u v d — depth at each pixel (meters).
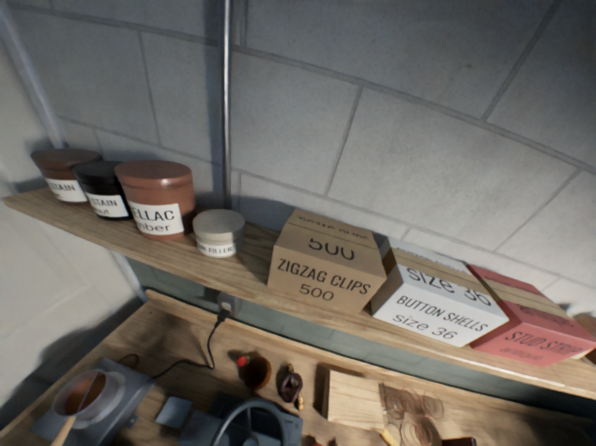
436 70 0.214
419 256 0.292
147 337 0.613
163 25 0.238
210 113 0.297
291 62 0.239
